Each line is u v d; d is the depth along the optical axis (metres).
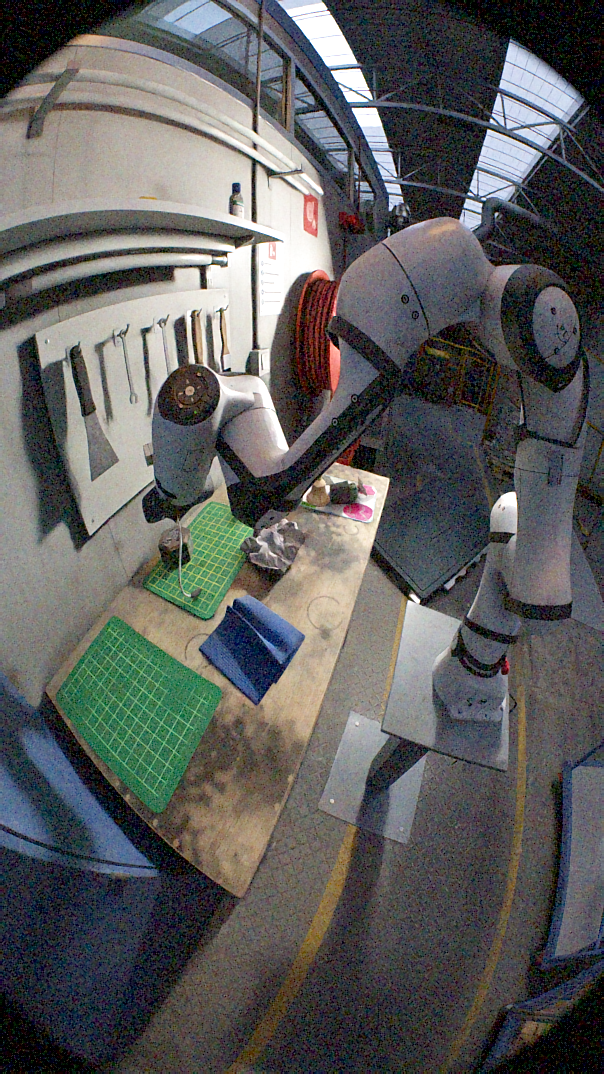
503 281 0.177
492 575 0.446
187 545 0.721
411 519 2.249
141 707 0.477
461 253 0.180
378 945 0.598
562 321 0.137
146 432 0.622
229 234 0.510
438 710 0.553
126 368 0.510
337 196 1.188
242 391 0.324
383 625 1.702
